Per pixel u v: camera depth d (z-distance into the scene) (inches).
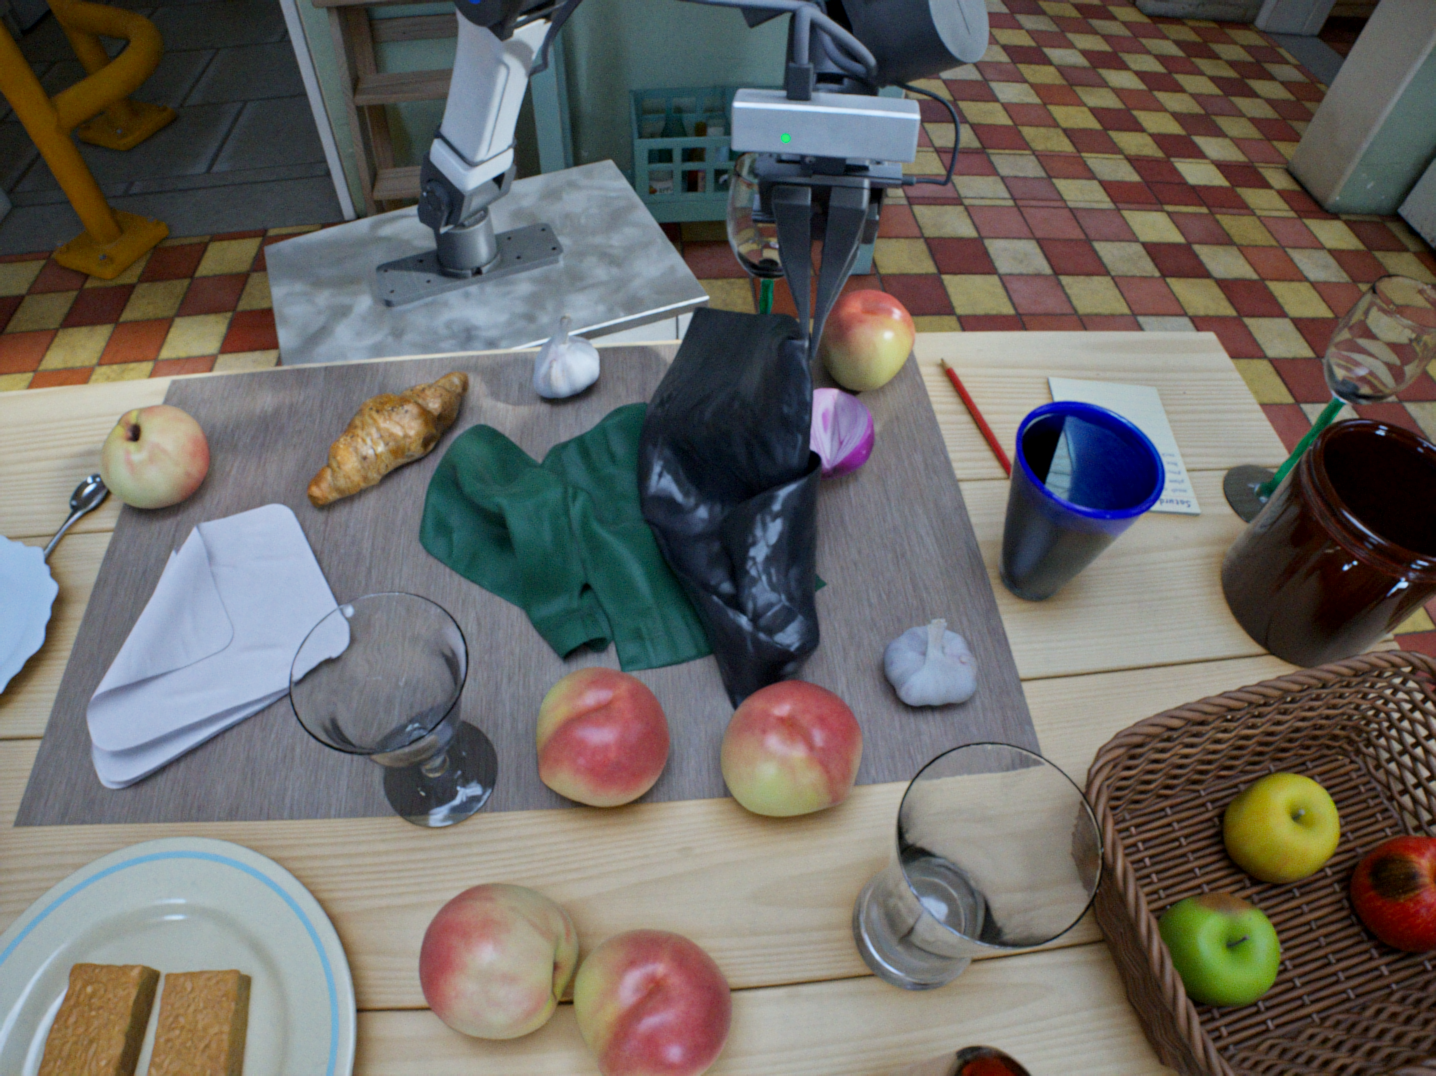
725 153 78.95
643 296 36.33
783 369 21.70
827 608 24.85
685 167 73.56
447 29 71.84
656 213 76.99
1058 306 81.60
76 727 21.84
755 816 21.33
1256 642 24.52
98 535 25.64
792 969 19.20
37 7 118.60
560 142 69.06
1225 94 113.07
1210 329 80.92
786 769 19.31
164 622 21.80
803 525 22.98
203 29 117.38
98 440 27.98
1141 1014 18.10
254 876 19.08
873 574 25.57
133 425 24.67
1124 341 32.21
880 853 20.83
